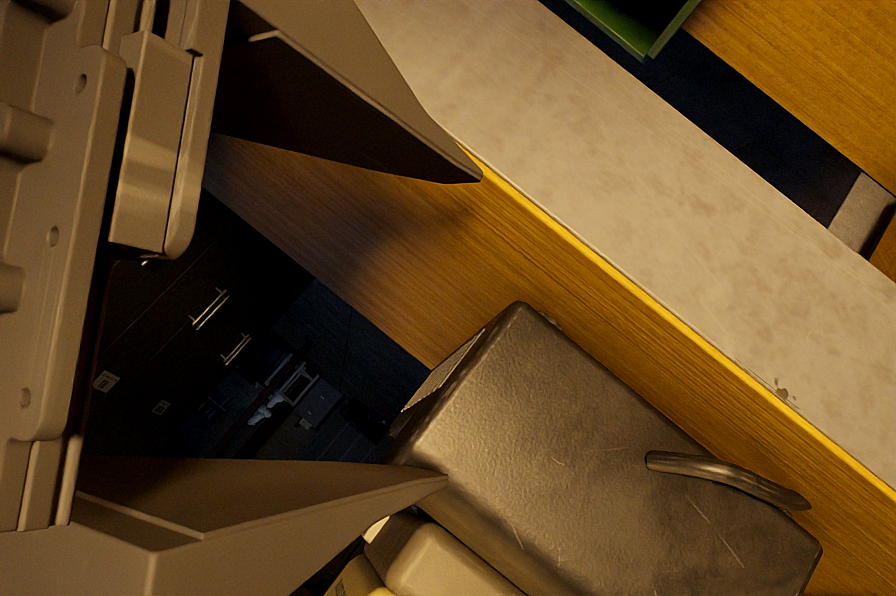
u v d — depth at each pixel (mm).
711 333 180
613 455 210
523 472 203
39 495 87
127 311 2297
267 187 318
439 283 271
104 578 98
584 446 209
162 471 137
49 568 105
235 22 108
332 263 351
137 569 94
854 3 412
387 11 187
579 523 203
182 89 96
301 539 118
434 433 200
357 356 7890
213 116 147
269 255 3235
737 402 191
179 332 2891
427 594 238
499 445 203
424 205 221
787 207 195
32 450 86
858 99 458
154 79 92
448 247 236
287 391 12166
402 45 185
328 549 124
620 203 185
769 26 458
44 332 82
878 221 493
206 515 109
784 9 442
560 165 185
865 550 214
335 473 148
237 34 112
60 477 90
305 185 281
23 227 88
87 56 87
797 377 181
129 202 89
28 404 82
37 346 82
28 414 81
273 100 134
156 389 3159
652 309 181
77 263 83
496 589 243
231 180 349
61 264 82
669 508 210
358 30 125
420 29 187
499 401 207
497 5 194
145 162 91
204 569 100
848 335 188
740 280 186
